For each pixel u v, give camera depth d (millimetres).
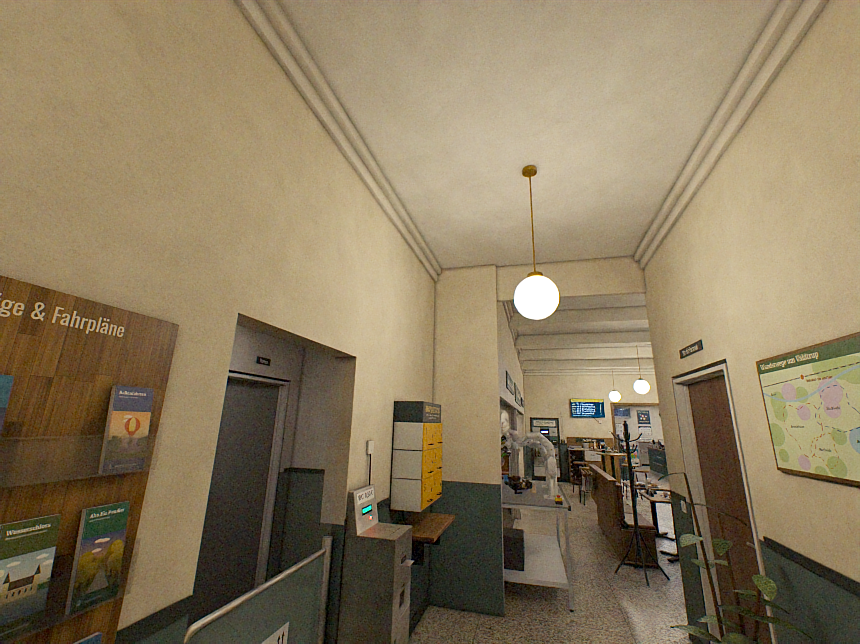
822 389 1509
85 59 955
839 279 1423
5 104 803
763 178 1848
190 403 1199
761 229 1883
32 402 809
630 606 3602
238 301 1416
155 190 1119
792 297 1683
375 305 2662
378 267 2747
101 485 929
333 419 2275
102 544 904
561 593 3842
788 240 1692
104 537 910
